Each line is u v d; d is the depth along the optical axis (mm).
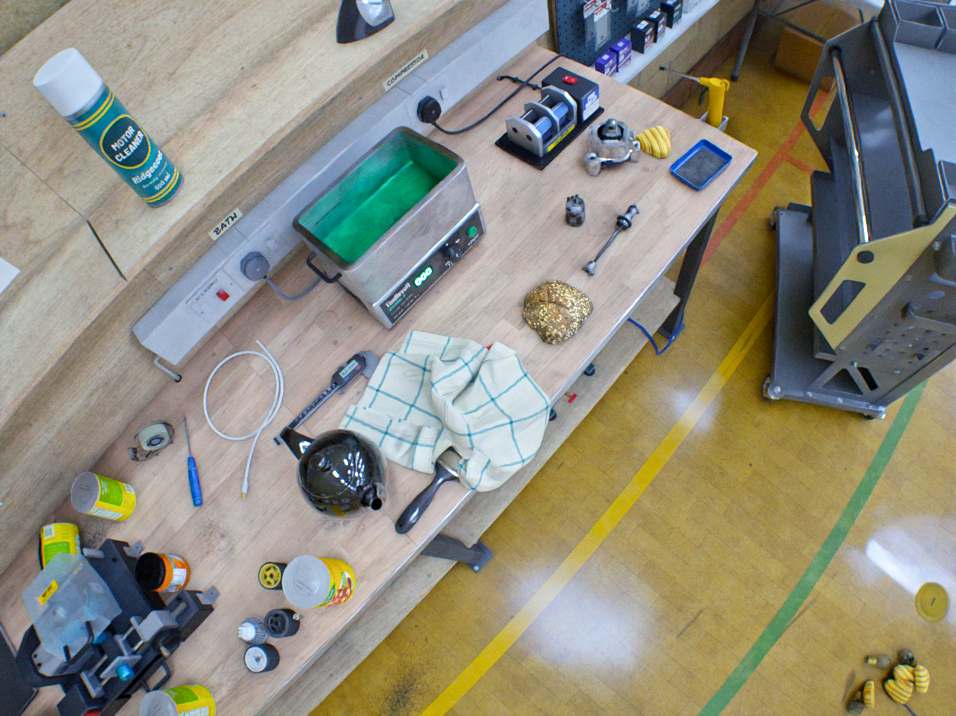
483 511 1421
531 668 1440
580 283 969
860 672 1251
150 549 880
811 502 1496
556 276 983
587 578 1526
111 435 974
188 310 908
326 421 934
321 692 1271
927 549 1352
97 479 844
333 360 983
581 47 1406
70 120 527
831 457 1539
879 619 1303
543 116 1078
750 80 2250
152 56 648
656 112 1116
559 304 912
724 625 1398
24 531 899
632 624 1448
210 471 928
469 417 878
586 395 1511
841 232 1267
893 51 946
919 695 1187
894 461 1488
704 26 1973
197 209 681
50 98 493
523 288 983
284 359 1001
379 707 1446
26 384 603
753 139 2102
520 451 867
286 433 813
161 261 862
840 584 1374
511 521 1634
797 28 1814
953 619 1249
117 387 927
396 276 896
